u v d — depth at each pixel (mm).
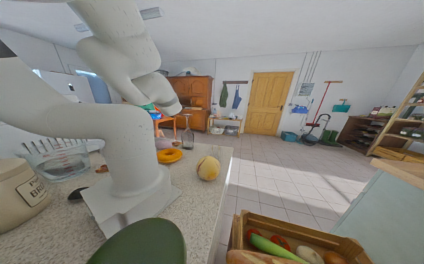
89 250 171
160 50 2428
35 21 1604
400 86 2026
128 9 143
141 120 177
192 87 2814
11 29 1819
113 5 132
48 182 303
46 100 158
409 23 1419
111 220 166
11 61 133
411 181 336
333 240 404
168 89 296
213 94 3104
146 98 273
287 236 458
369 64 2115
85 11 132
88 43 160
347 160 1850
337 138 2665
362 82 2225
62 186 291
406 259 329
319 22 1450
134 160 187
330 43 1940
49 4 1298
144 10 1332
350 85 2288
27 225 201
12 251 167
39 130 154
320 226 837
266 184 1250
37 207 220
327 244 418
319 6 1213
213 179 334
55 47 2268
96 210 173
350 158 1923
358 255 365
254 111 2969
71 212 226
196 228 205
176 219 219
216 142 2472
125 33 158
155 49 207
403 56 1972
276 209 960
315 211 953
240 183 1253
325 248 425
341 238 392
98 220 159
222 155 484
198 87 2766
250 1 1179
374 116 1982
